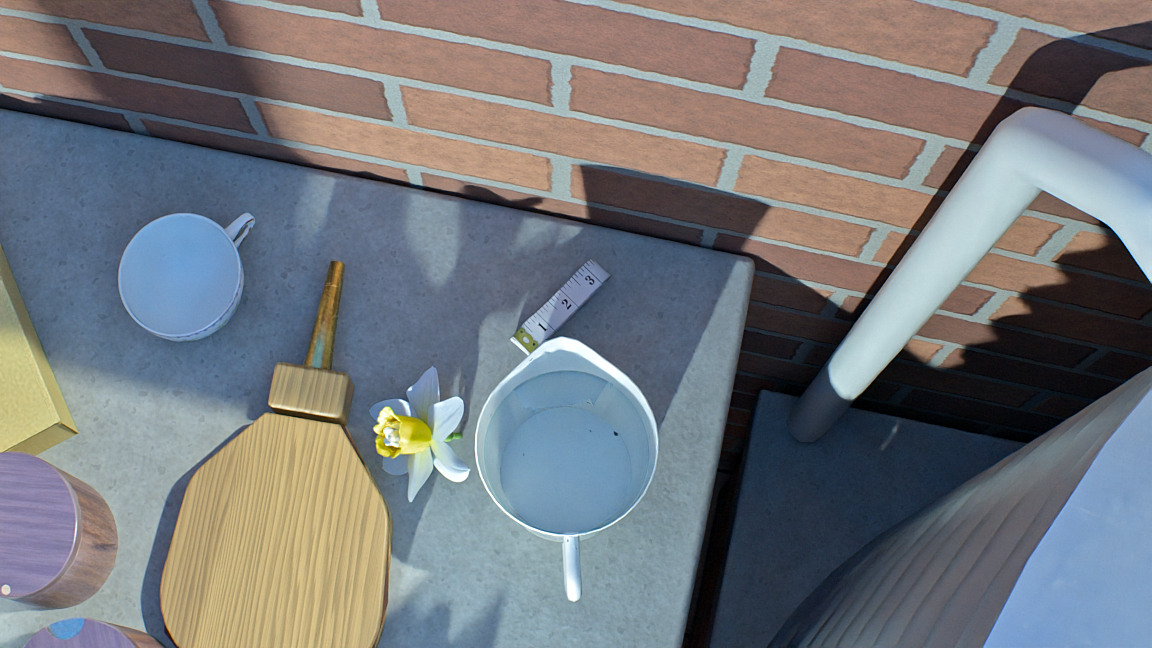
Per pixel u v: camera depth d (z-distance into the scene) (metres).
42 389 1.122
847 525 1.495
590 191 1.146
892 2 0.767
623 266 1.197
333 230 1.204
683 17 0.839
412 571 1.137
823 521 1.496
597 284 1.179
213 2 0.950
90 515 1.075
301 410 1.128
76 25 1.032
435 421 1.125
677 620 1.129
